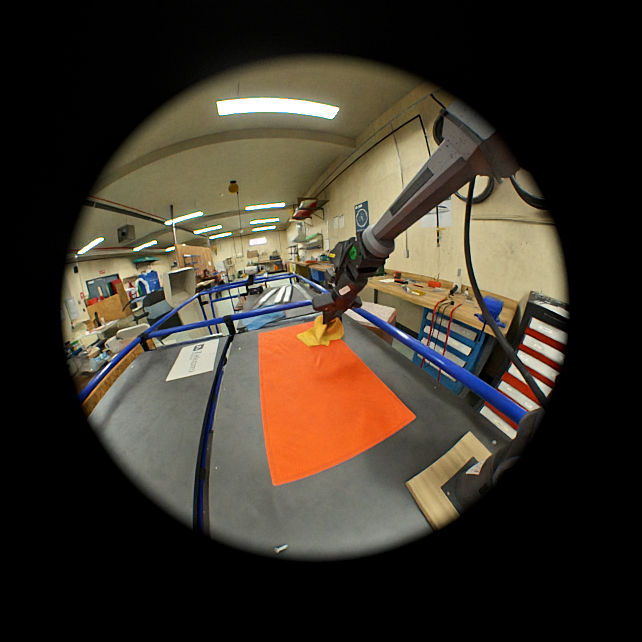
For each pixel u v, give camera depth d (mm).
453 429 167
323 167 2824
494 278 795
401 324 2083
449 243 1151
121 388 248
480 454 96
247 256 9216
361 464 163
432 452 146
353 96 822
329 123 1374
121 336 818
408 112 778
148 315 2200
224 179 2568
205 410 261
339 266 301
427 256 1453
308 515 96
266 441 211
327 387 329
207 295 2275
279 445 204
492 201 605
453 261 1163
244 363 429
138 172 921
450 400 224
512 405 99
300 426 241
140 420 183
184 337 2440
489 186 527
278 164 2494
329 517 92
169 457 137
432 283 1338
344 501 112
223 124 1031
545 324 259
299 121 1302
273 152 2026
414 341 327
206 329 2020
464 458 106
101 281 2477
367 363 390
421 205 124
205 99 528
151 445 142
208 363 423
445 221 1109
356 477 144
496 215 615
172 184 1904
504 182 433
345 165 2277
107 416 139
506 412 103
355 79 557
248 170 2484
